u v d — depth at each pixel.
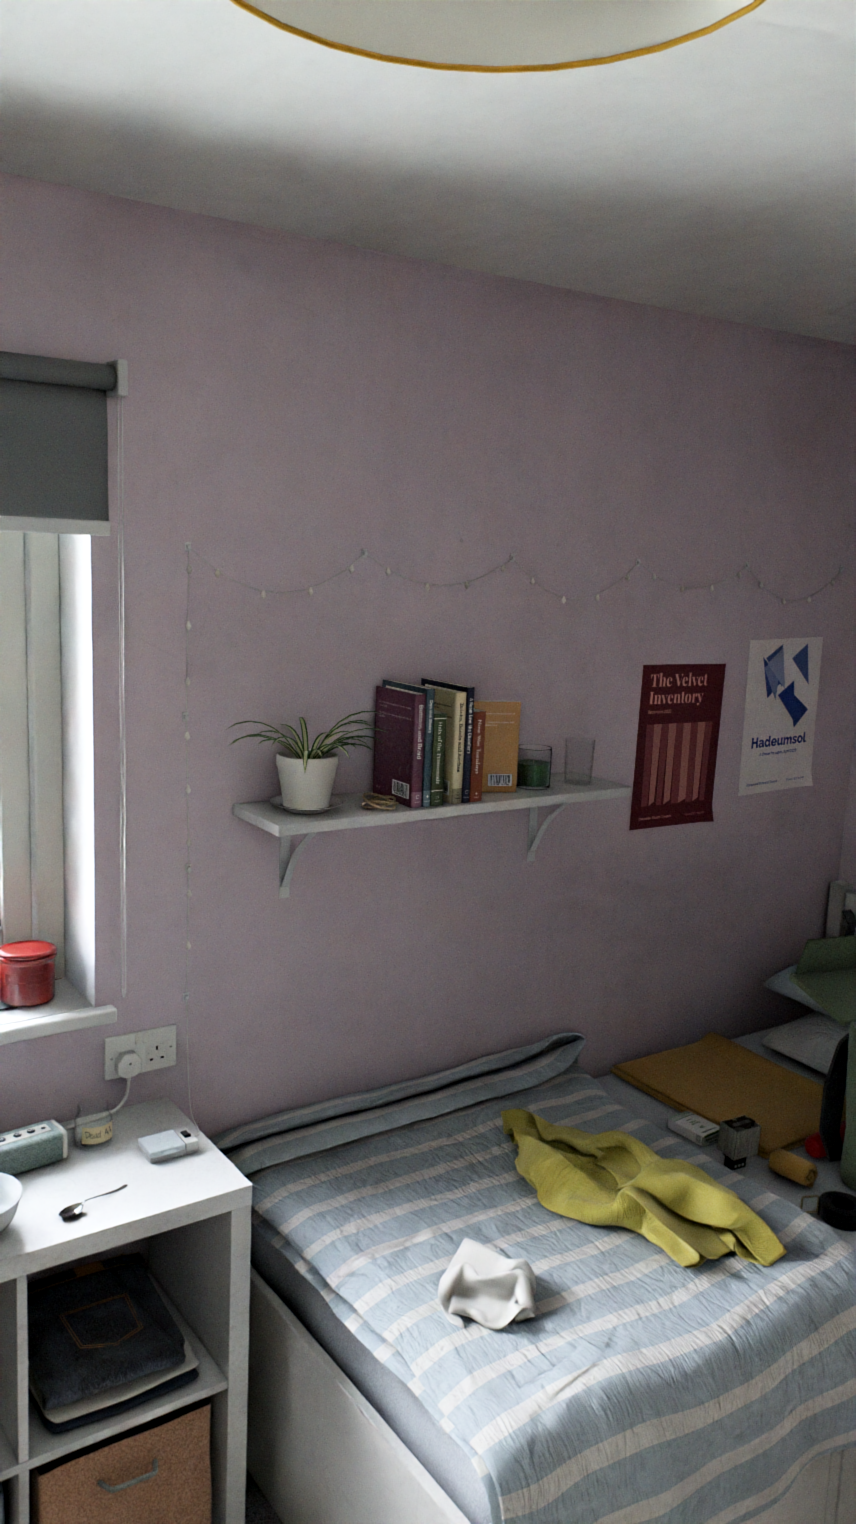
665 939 3.148
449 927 2.726
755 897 3.328
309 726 2.427
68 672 2.262
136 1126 2.247
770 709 3.223
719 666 3.080
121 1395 2.020
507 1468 1.651
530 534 2.661
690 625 2.996
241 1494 2.168
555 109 1.551
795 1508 2.104
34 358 1.958
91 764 2.189
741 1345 1.911
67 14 1.336
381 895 2.602
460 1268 1.993
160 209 2.082
